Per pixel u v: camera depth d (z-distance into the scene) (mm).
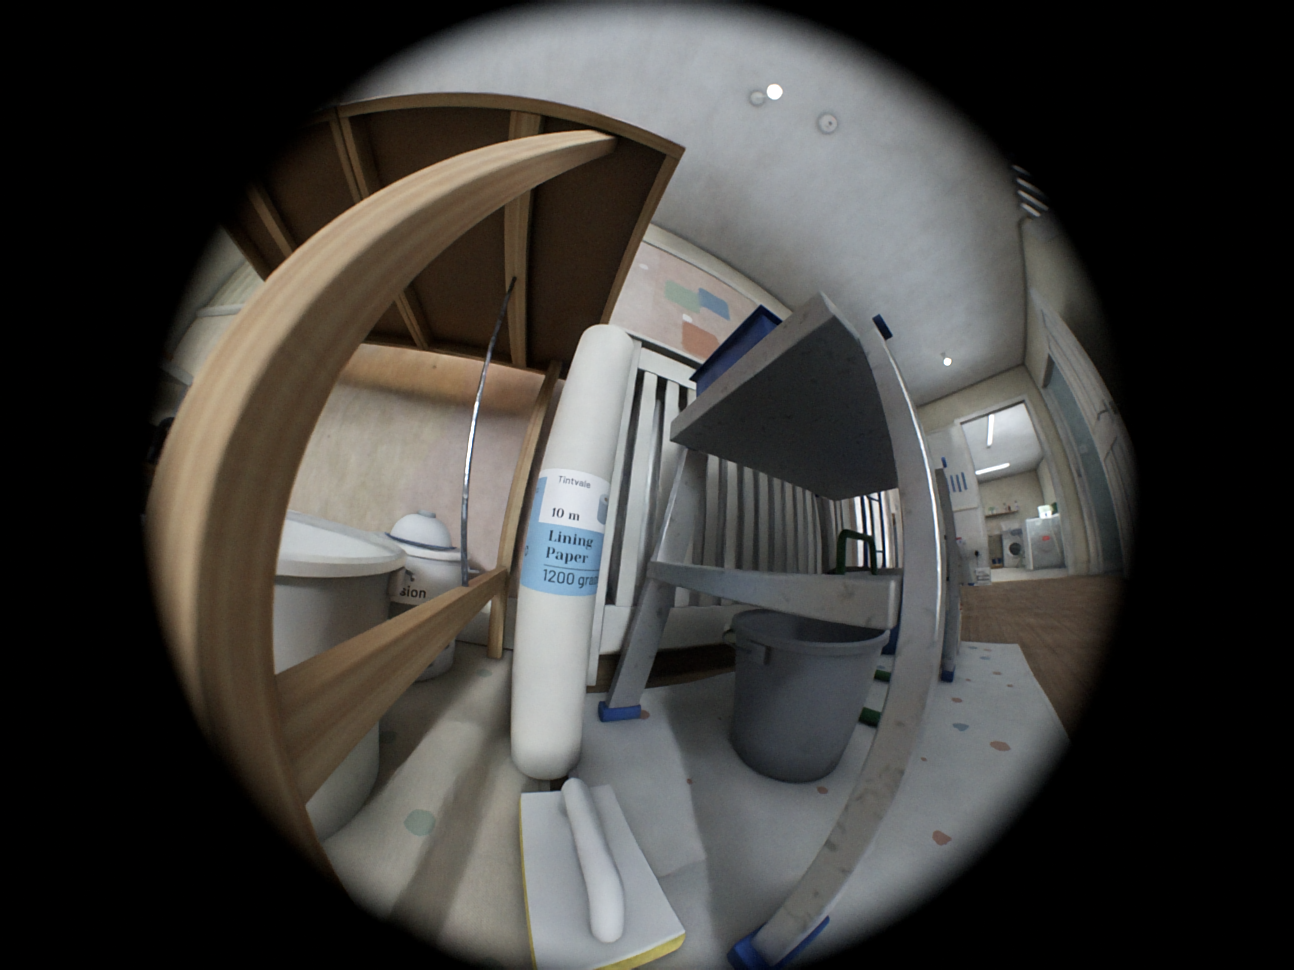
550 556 208
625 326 794
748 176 732
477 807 90
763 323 221
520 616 201
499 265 306
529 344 516
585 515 228
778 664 192
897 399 105
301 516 132
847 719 143
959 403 1535
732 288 1233
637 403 654
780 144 491
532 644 187
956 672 212
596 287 368
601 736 233
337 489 355
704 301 1048
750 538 585
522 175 60
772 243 1127
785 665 186
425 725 157
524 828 75
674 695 361
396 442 444
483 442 539
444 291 336
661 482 517
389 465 429
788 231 1004
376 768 70
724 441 377
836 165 478
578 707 191
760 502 627
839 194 633
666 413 562
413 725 148
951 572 255
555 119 98
